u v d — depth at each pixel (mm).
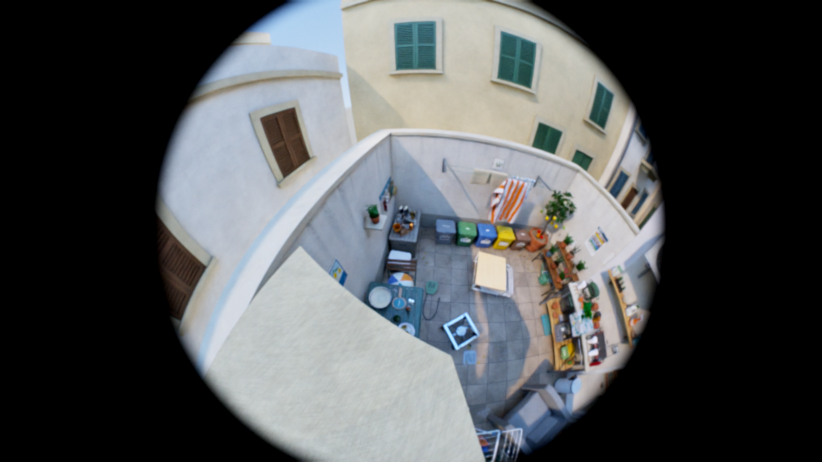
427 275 2639
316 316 397
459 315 2112
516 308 2059
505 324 1906
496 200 2084
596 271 1205
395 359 331
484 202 2693
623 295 603
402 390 256
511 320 1933
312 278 515
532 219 2720
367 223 1648
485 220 3010
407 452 116
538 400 695
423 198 2882
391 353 346
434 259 2868
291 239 637
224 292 363
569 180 1848
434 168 2391
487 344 1735
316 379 236
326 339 344
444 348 1775
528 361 1392
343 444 105
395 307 1596
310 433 102
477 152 2044
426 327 2015
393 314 1548
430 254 2950
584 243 1549
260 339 261
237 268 465
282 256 578
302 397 180
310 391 202
